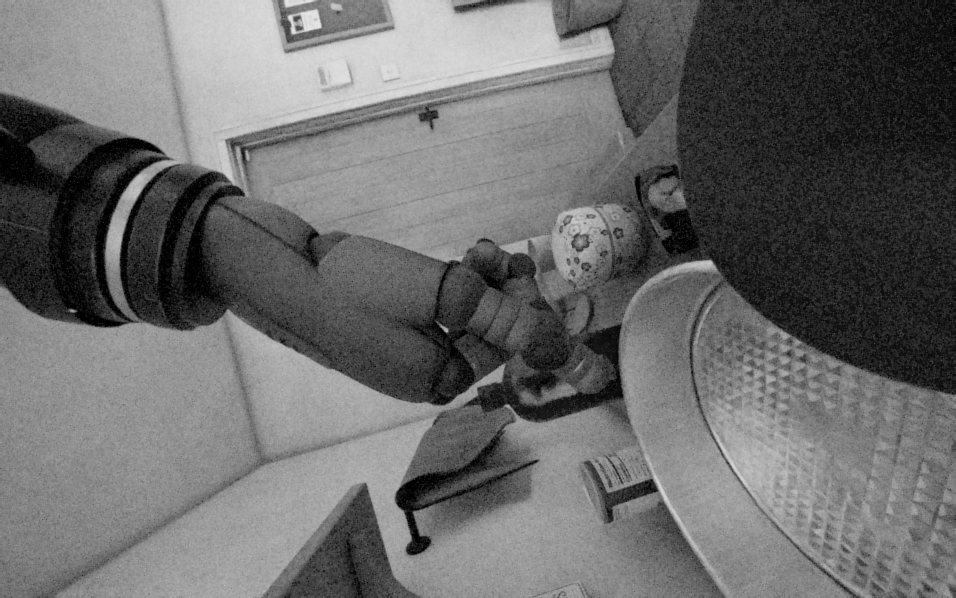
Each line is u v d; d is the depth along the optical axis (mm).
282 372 1416
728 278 83
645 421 302
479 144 1591
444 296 100
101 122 1044
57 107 910
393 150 1562
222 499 1035
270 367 1413
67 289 83
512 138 1603
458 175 1576
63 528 697
